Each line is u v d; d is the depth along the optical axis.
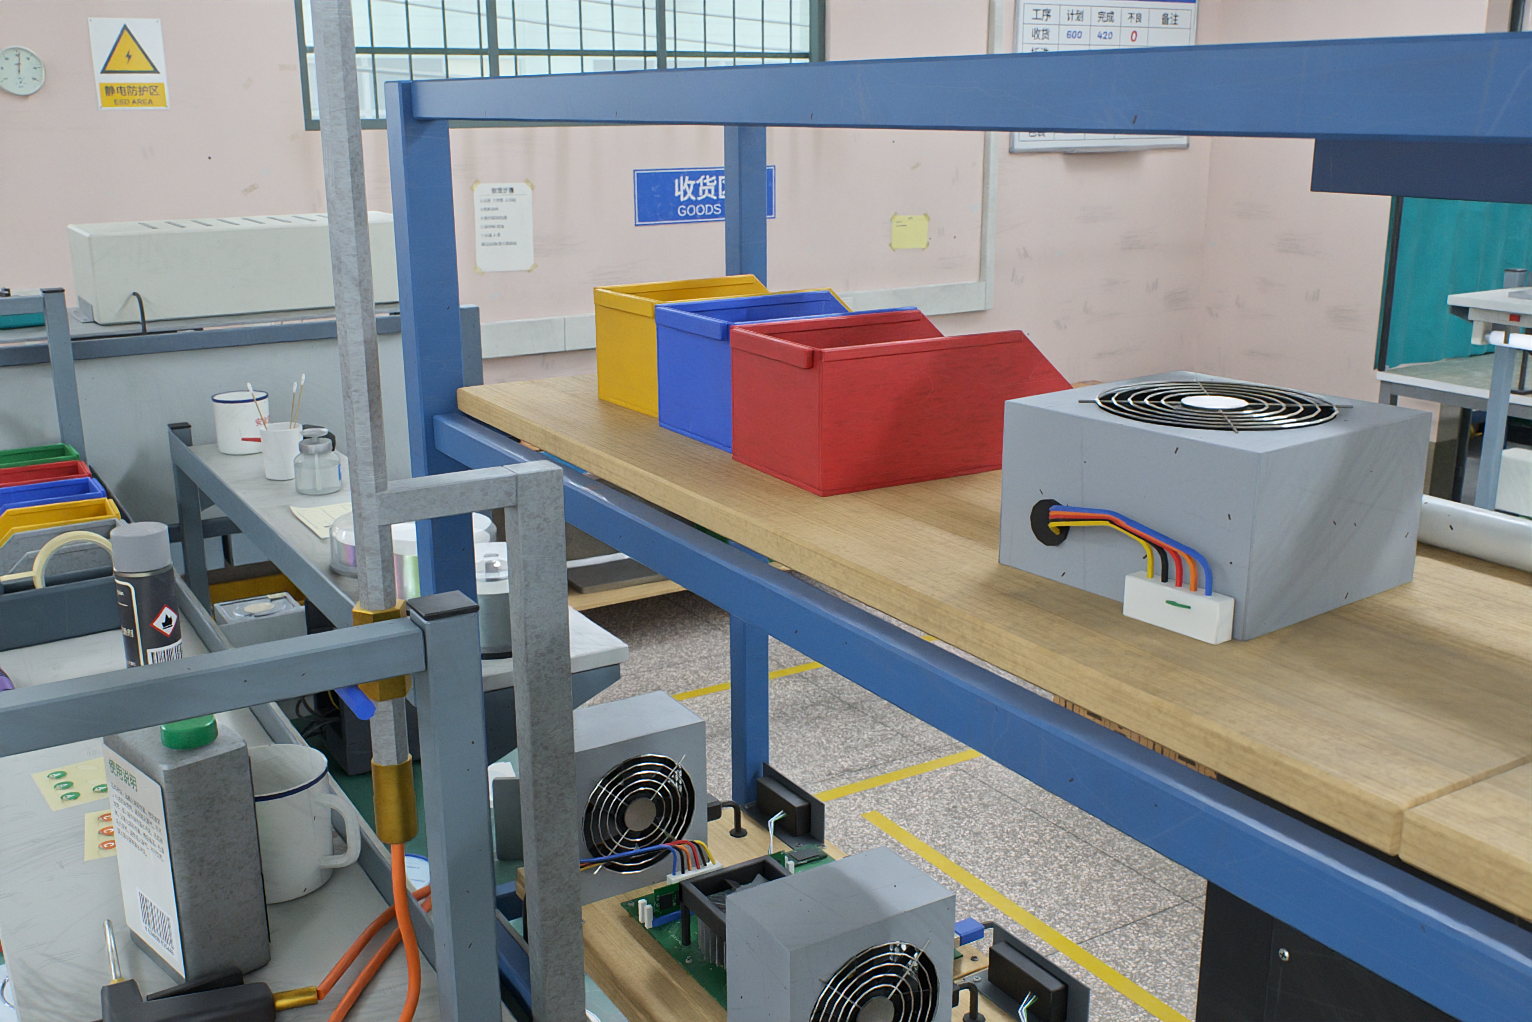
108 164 4.391
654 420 1.118
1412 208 5.270
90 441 2.388
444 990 0.885
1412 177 0.805
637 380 1.140
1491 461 3.111
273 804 1.074
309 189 4.711
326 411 2.578
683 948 1.237
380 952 1.019
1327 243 6.295
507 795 2.100
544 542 0.898
